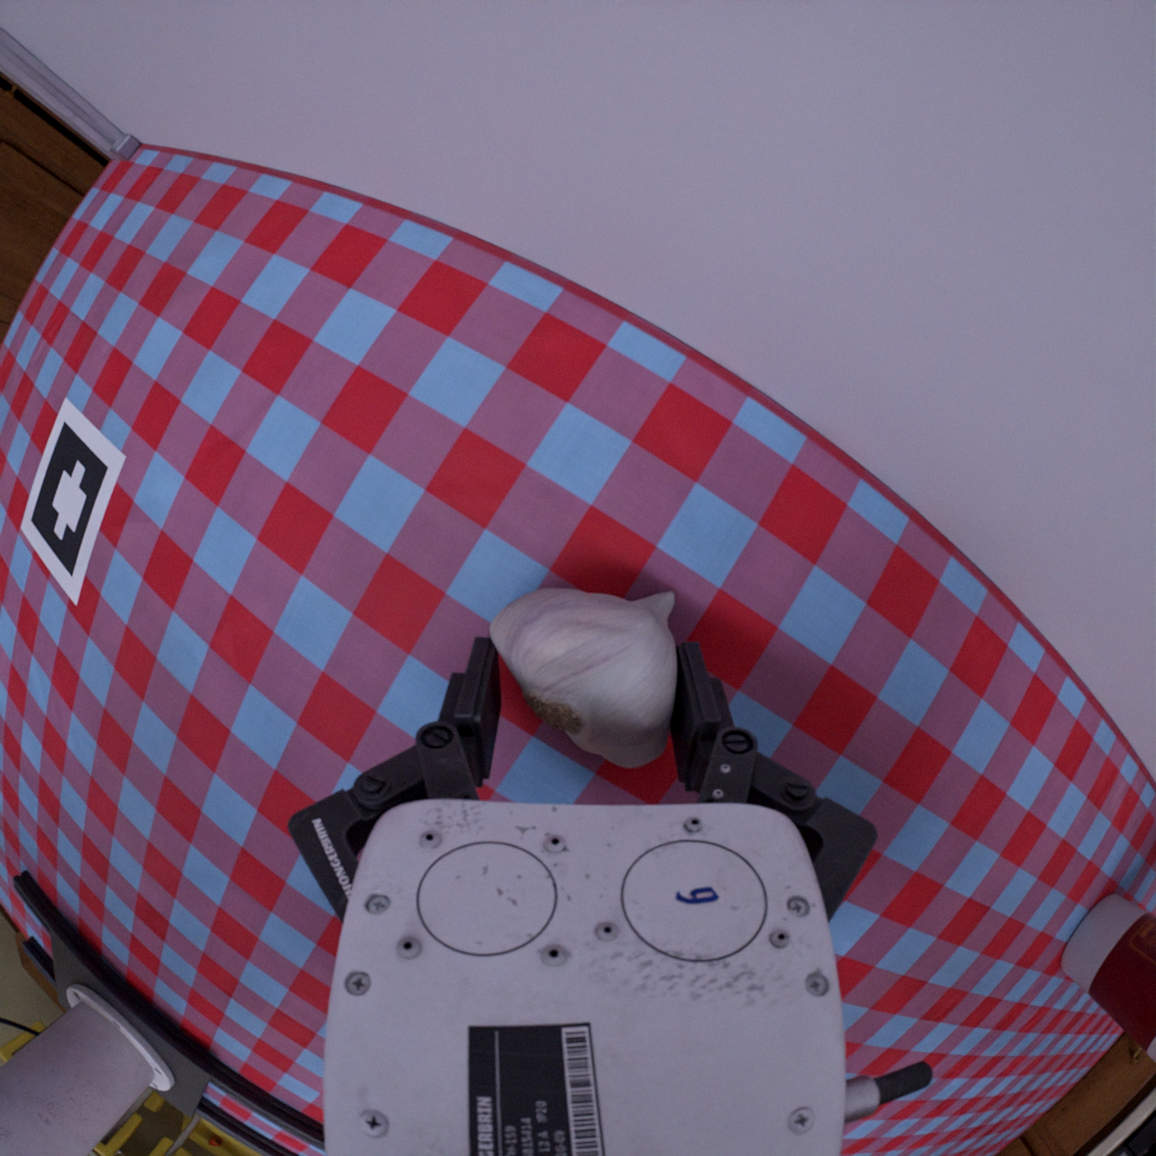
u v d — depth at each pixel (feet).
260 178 0.693
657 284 0.559
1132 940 0.438
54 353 0.722
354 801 0.409
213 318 0.698
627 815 0.353
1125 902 0.554
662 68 0.245
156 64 0.355
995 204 0.188
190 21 0.258
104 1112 0.367
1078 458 0.308
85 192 2.214
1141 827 0.620
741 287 0.469
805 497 0.661
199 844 0.711
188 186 0.702
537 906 0.279
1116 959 0.445
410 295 0.681
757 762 0.444
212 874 0.711
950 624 0.652
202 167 0.700
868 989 0.660
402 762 0.440
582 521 0.674
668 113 0.290
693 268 0.486
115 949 0.739
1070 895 0.634
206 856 0.711
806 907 0.277
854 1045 0.661
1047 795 0.641
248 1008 0.718
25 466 0.728
